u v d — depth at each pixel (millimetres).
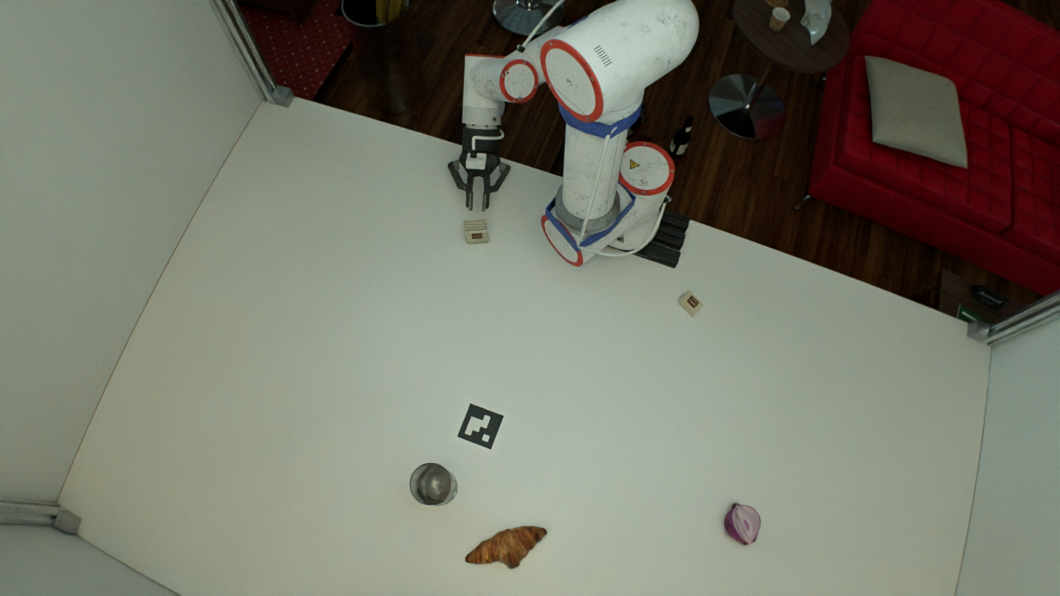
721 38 2623
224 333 1271
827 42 1981
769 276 1343
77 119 931
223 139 1375
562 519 1166
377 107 2438
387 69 2188
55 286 1001
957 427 1233
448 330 1286
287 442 1200
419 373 1255
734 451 1214
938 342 1299
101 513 1133
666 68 771
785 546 1151
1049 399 1039
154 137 1144
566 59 731
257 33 2584
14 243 878
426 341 1277
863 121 1983
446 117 2441
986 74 1966
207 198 1378
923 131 1850
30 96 816
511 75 1085
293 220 1362
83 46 884
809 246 2291
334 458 1193
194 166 1304
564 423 1228
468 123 1216
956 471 1200
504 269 1334
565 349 1278
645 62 737
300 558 1126
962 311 1737
